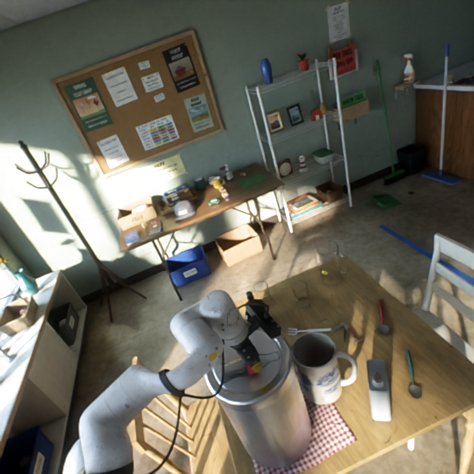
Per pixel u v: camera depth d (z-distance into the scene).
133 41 2.591
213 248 3.669
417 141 3.745
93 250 3.016
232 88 2.960
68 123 2.723
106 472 0.576
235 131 3.146
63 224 3.090
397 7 3.039
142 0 2.489
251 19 2.751
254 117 3.096
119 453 0.583
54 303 3.175
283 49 2.929
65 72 2.559
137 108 2.806
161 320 2.938
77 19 2.433
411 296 2.336
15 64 2.451
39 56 2.469
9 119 2.596
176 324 0.703
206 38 2.723
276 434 0.924
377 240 2.953
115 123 2.811
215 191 3.049
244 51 2.848
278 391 0.838
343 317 1.437
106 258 3.369
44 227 3.053
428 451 1.567
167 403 2.212
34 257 3.155
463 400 1.033
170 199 2.921
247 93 2.978
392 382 1.144
